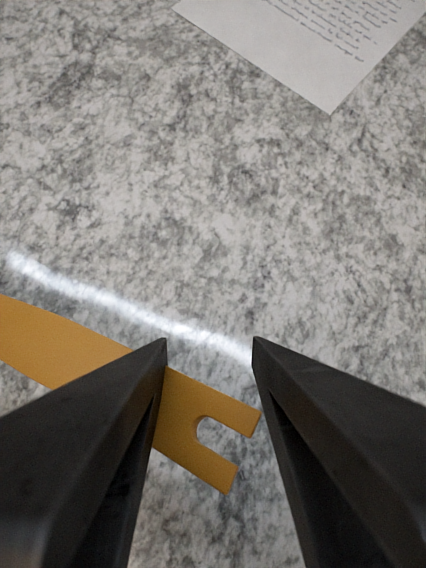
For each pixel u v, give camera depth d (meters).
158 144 0.279
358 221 0.273
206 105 0.294
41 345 0.125
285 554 0.202
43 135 0.272
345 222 0.272
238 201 0.269
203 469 0.100
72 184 0.262
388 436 0.060
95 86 0.291
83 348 0.124
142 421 0.097
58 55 0.297
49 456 0.055
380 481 0.052
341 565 0.075
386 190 0.284
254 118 0.295
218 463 0.098
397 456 0.055
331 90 0.310
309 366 0.091
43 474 0.051
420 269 0.265
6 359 0.124
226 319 0.241
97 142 0.275
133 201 0.262
